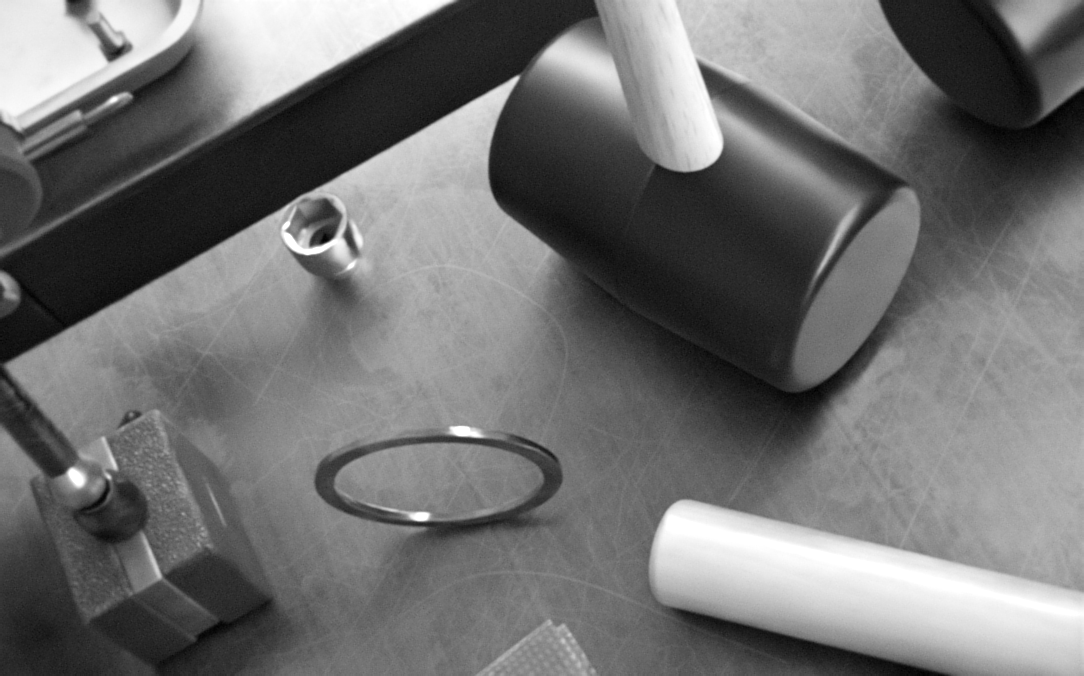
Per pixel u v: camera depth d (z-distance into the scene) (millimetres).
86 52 773
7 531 688
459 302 684
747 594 579
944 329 636
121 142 751
